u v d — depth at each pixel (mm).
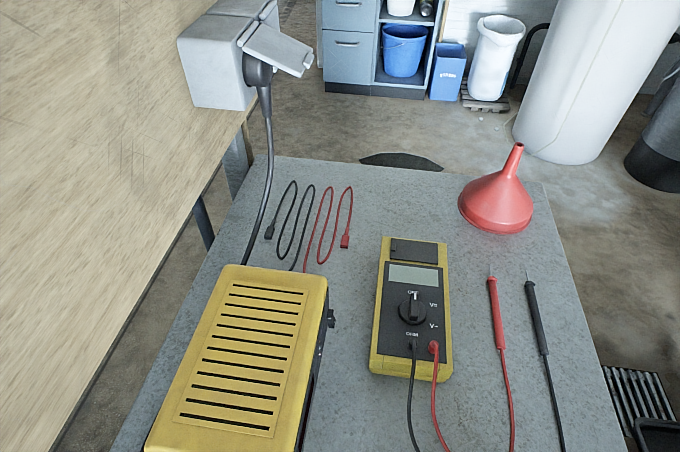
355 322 448
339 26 2210
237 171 616
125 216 295
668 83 2275
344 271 497
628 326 1422
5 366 210
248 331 348
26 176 209
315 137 2217
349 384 399
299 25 3379
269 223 553
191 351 336
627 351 1355
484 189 545
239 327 352
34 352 227
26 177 209
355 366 412
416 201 590
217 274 491
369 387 397
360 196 595
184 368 326
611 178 2007
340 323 447
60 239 236
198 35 338
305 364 331
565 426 375
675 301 1499
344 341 431
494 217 536
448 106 2478
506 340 435
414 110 2438
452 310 461
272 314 360
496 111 2424
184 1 341
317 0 2511
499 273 499
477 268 504
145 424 370
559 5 1765
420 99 2520
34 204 216
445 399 390
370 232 544
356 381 401
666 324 1430
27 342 222
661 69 2514
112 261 286
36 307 225
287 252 514
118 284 296
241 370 324
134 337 1361
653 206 1866
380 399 389
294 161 652
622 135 2282
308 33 3260
